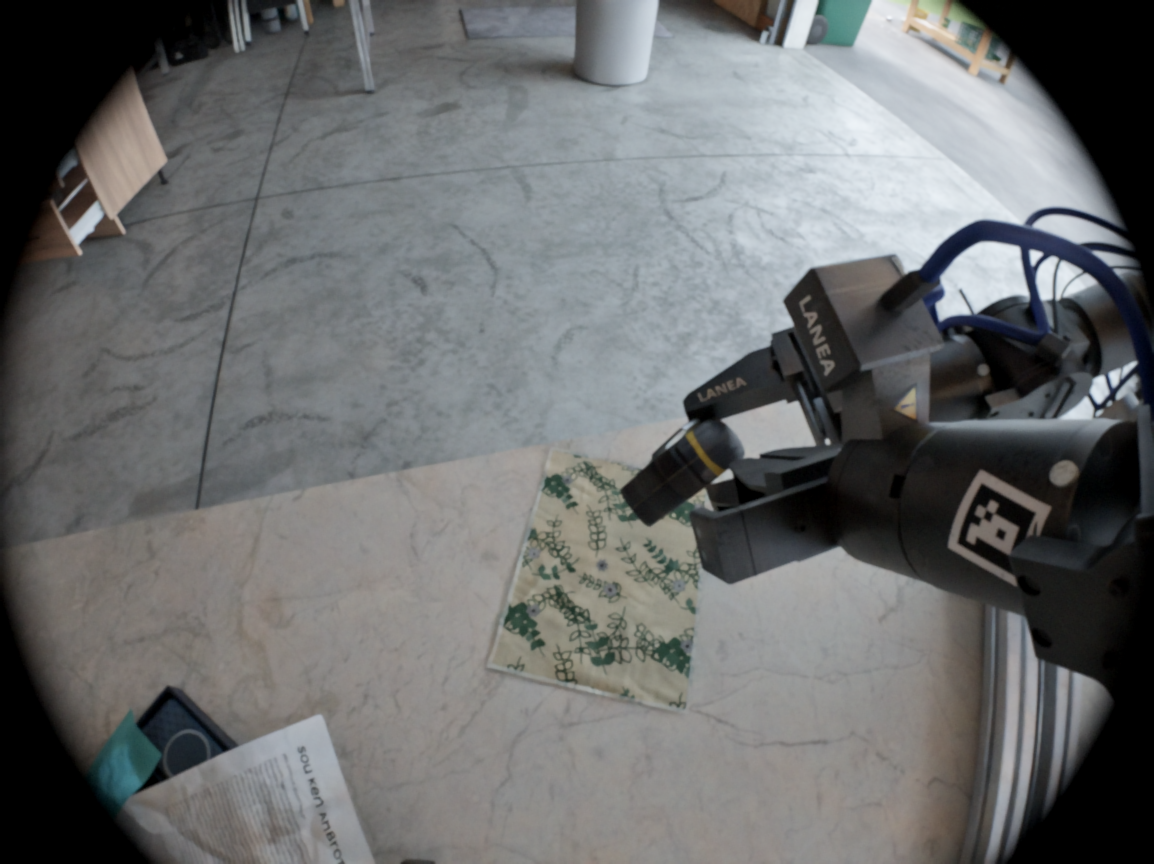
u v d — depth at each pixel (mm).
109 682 443
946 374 293
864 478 173
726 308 1894
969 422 153
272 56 3219
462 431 1518
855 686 494
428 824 410
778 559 189
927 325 175
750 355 370
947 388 293
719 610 531
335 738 442
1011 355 285
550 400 1603
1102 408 458
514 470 610
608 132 2637
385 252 1963
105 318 1707
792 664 504
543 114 2721
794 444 656
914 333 173
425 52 3238
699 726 468
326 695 462
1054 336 261
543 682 483
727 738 463
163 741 402
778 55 3676
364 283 1856
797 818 426
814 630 524
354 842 378
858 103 3242
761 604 537
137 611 486
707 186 2383
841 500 183
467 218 2115
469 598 523
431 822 411
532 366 1677
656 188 2338
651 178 2387
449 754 443
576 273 1953
